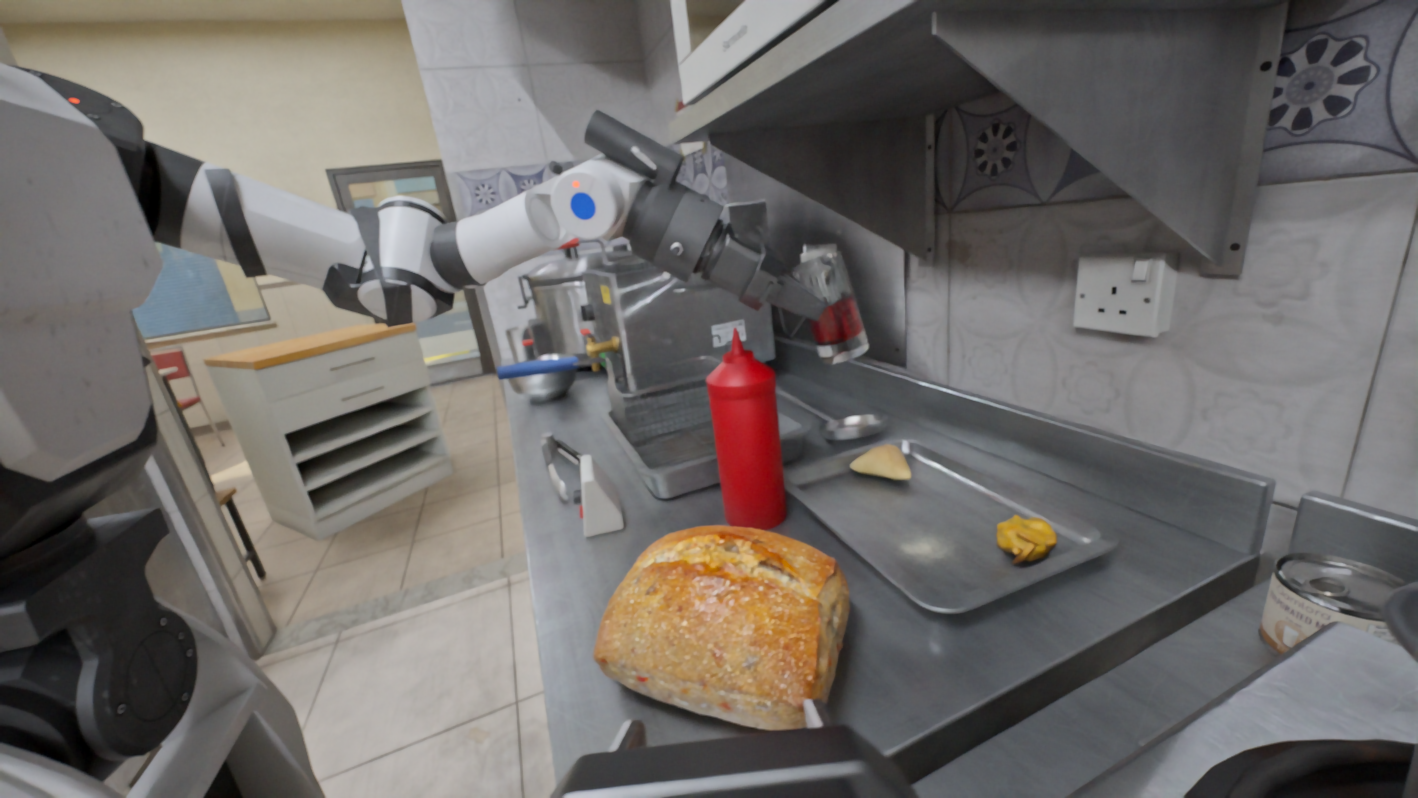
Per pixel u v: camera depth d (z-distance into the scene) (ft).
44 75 1.496
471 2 5.372
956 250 2.635
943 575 1.681
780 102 1.792
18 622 1.014
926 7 1.069
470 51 5.467
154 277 1.327
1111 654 1.418
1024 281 2.335
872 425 2.569
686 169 5.629
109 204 1.216
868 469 2.308
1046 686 1.338
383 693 5.349
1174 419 1.916
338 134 15.494
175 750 1.495
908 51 1.380
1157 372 1.932
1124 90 1.343
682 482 2.392
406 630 6.224
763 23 1.601
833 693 1.337
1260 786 0.730
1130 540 1.728
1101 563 1.646
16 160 1.002
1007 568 1.672
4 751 1.041
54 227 1.062
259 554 8.473
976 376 2.697
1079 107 1.303
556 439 3.136
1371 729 0.836
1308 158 1.467
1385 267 1.384
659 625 1.294
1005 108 2.236
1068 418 2.290
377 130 15.806
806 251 3.872
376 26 15.224
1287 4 1.420
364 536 8.571
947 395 2.569
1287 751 0.773
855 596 1.654
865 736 1.218
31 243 1.007
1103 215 1.980
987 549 1.772
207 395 15.838
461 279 1.977
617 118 6.129
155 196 1.603
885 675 1.366
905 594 1.633
